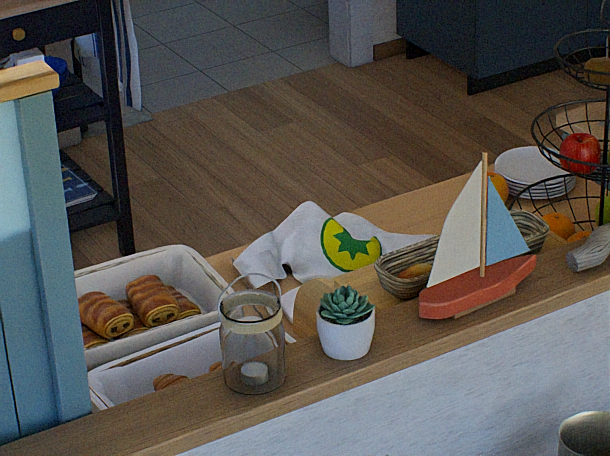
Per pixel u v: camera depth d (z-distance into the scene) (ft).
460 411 7.943
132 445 6.967
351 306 7.385
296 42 19.419
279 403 7.237
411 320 7.765
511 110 17.586
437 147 16.860
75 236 15.468
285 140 17.116
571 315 8.076
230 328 7.090
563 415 8.387
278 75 18.588
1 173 6.535
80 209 14.924
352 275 8.543
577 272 8.097
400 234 9.492
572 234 9.362
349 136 17.149
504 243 7.848
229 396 7.266
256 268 9.256
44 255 6.728
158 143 17.156
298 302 8.773
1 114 6.419
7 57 15.250
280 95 18.108
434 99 17.889
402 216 10.047
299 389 7.297
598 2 18.058
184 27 19.959
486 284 7.783
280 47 19.302
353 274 8.556
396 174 16.361
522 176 10.190
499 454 8.247
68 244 6.768
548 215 9.403
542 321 7.978
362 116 17.566
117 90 14.228
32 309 6.900
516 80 18.216
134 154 16.949
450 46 17.868
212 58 19.083
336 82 18.366
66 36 13.749
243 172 16.508
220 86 18.376
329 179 16.314
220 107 17.886
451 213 7.540
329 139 17.102
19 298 6.840
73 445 6.978
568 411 8.395
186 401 7.242
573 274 8.082
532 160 10.378
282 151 16.893
